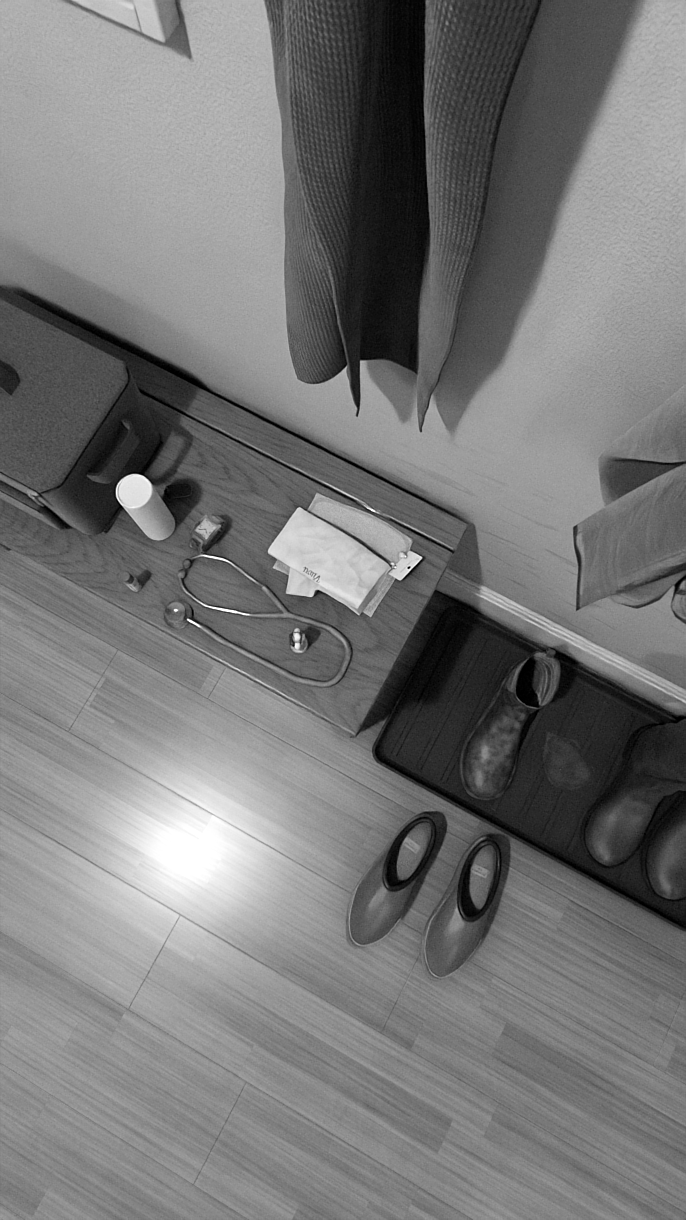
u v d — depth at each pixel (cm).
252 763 161.1
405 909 155.0
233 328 107.3
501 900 155.3
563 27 47.7
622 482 79.0
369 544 123.0
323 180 50.9
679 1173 145.1
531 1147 146.1
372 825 158.4
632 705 162.4
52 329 107.6
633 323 67.7
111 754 161.6
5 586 169.2
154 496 110.3
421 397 84.7
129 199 90.6
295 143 48.9
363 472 125.6
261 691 164.2
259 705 163.6
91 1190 144.9
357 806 159.2
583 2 45.8
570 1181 144.9
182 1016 151.1
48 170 93.9
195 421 127.6
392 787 160.0
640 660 147.8
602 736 161.6
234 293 98.3
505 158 58.7
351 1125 147.0
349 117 46.1
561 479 99.4
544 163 57.3
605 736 161.6
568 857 156.6
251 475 125.5
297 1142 146.4
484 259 69.8
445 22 39.7
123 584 121.8
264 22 58.5
